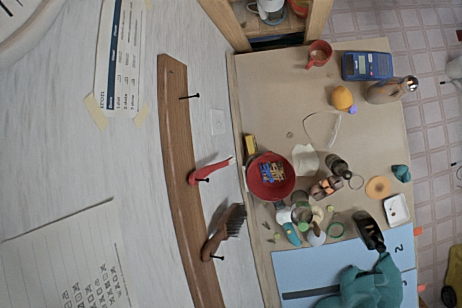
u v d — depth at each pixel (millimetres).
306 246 726
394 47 1825
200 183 412
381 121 820
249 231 672
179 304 222
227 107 727
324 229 740
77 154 152
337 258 711
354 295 612
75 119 157
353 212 754
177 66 365
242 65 852
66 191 130
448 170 1631
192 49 486
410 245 720
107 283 134
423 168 1636
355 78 795
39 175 110
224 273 400
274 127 811
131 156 229
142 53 279
